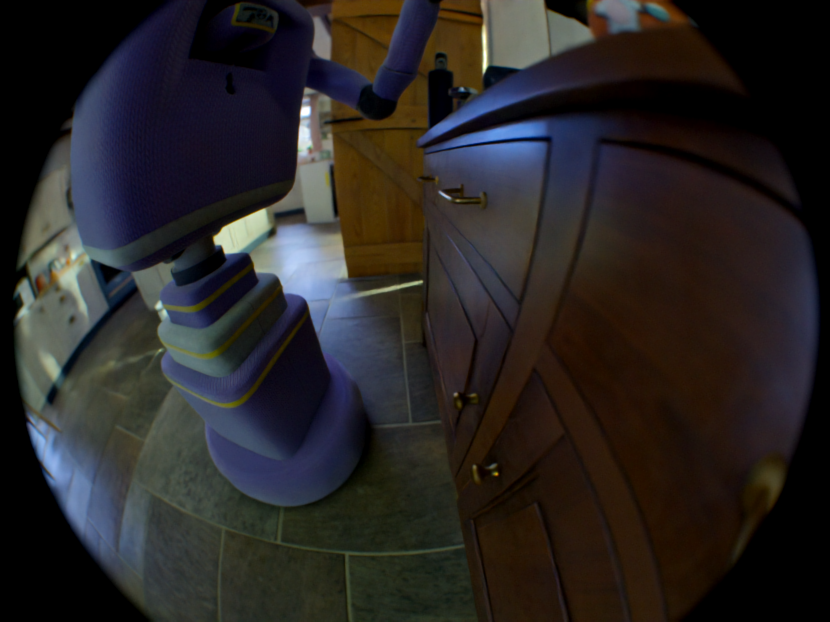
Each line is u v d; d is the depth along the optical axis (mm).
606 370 98
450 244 430
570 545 93
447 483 596
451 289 466
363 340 1108
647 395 69
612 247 89
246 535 389
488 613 182
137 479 345
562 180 117
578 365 121
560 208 125
